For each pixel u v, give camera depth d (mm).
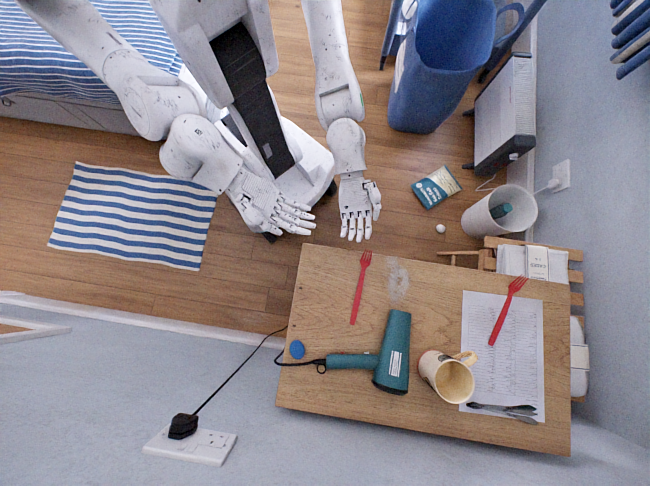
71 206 1608
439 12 1337
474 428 629
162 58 1055
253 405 680
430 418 632
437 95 1341
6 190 1631
